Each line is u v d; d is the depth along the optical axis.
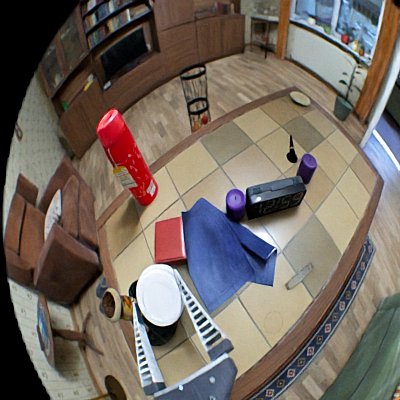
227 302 0.396
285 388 0.710
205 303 0.391
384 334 0.521
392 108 1.936
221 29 1.716
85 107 1.101
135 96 1.684
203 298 0.396
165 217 0.480
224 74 1.935
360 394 0.354
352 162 0.574
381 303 0.772
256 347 0.353
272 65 2.129
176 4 0.999
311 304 0.388
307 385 0.704
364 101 1.394
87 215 0.887
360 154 0.602
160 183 0.526
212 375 0.145
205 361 0.339
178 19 1.221
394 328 0.451
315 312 0.378
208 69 2.038
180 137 1.426
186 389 0.134
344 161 0.572
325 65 1.681
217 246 0.436
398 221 1.108
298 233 0.462
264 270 0.419
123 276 0.409
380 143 1.567
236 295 0.404
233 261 0.417
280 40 1.922
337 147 0.600
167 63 1.678
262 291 0.405
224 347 0.165
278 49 2.104
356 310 0.860
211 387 0.136
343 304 0.885
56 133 0.976
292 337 0.358
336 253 0.435
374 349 0.524
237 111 0.660
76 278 0.695
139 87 1.637
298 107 0.692
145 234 0.460
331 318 0.860
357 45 0.971
